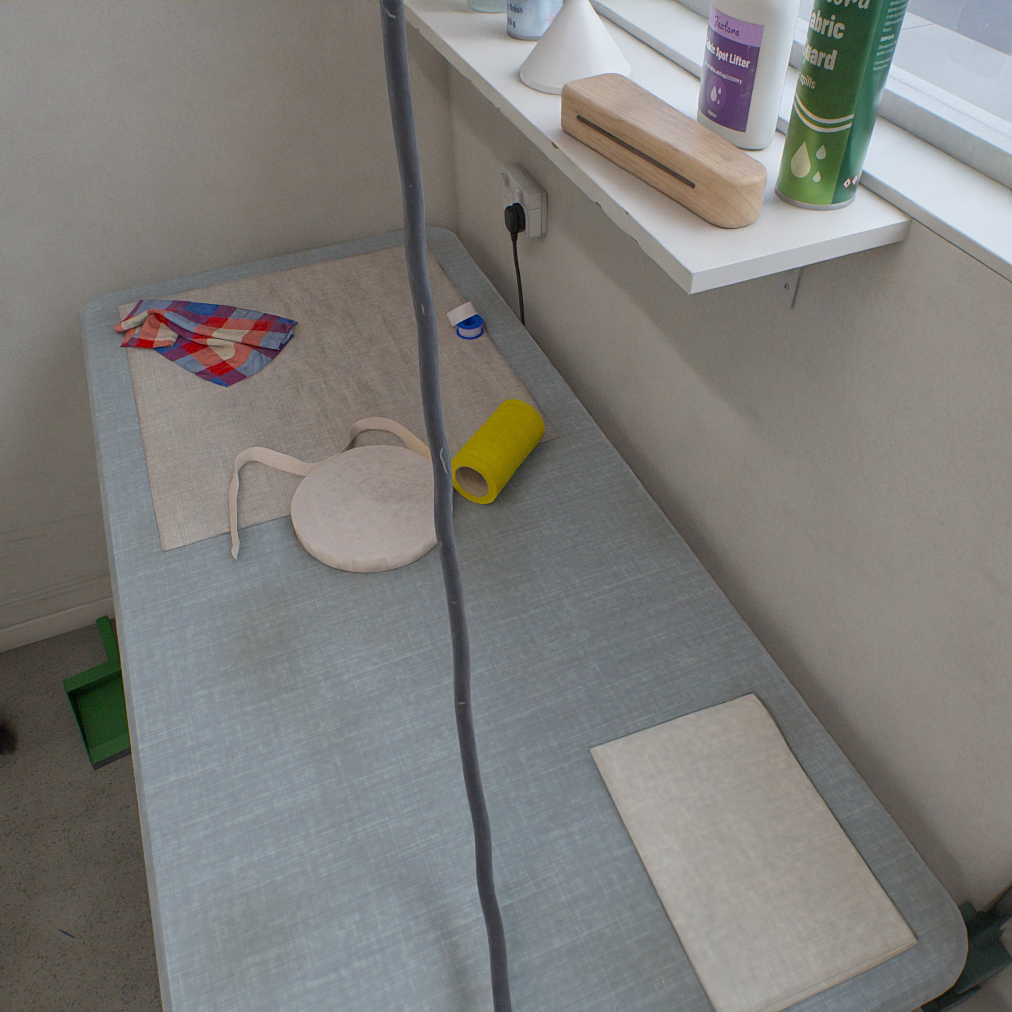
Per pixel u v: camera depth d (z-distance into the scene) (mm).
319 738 943
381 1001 764
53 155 1470
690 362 1093
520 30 992
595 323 1328
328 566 1112
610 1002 760
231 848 860
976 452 704
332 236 1756
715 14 748
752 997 757
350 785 904
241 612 1063
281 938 801
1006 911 777
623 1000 761
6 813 1838
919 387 742
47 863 1763
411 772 913
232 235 1677
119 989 1599
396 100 560
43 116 1427
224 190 1616
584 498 1190
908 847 850
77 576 2073
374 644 1027
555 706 965
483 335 1457
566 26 871
